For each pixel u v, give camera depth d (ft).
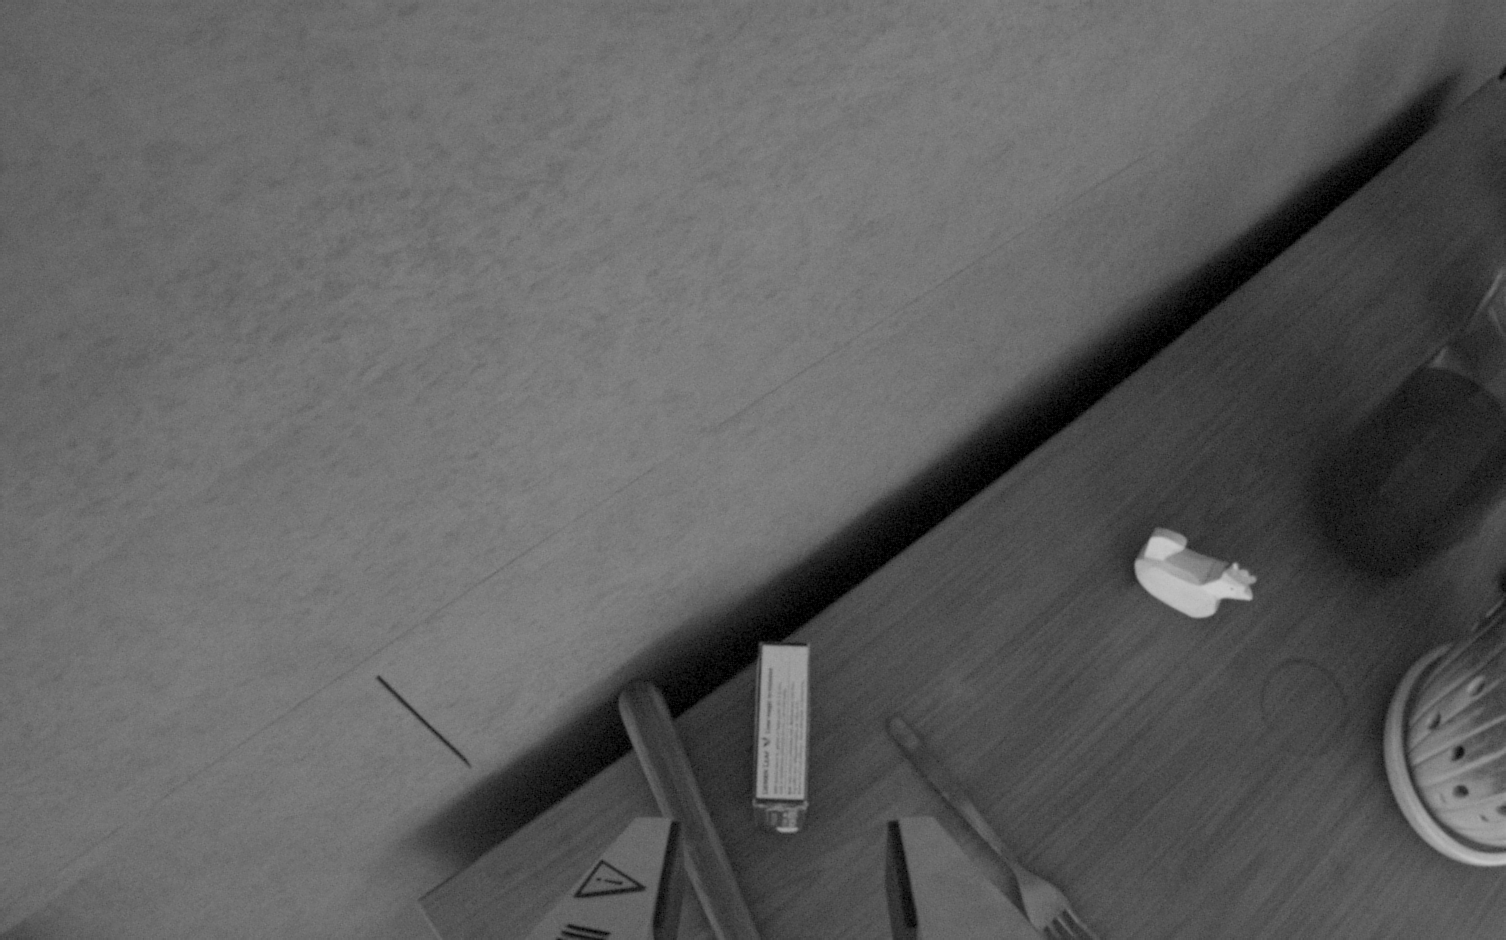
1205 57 1.551
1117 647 1.934
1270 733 1.841
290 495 0.926
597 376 1.125
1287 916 1.658
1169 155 1.722
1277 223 2.720
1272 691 1.885
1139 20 1.338
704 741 1.834
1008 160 1.377
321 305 0.765
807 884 1.705
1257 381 2.265
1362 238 2.525
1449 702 1.578
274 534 0.944
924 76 1.069
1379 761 1.804
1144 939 1.649
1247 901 1.677
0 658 0.779
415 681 1.363
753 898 1.691
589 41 0.763
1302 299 2.401
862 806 1.778
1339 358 2.309
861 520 2.128
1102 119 1.470
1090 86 1.380
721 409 1.341
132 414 0.699
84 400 0.659
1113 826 1.756
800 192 1.134
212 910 1.402
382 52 0.650
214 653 0.991
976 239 1.474
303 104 0.636
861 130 1.125
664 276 1.083
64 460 0.676
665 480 1.371
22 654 0.797
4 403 0.608
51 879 1.023
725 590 1.833
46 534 0.704
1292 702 1.872
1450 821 1.632
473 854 2.020
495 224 0.833
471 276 0.855
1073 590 1.995
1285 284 2.424
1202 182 2.015
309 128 0.652
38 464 0.660
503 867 1.704
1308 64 1.877
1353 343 2.335
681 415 1.289
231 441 0.789
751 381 1.342
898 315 1.479
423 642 1.248
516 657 1.504
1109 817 1.765
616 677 1.873
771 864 1.723
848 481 1.857
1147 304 2.410
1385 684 1.887
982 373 1.923
